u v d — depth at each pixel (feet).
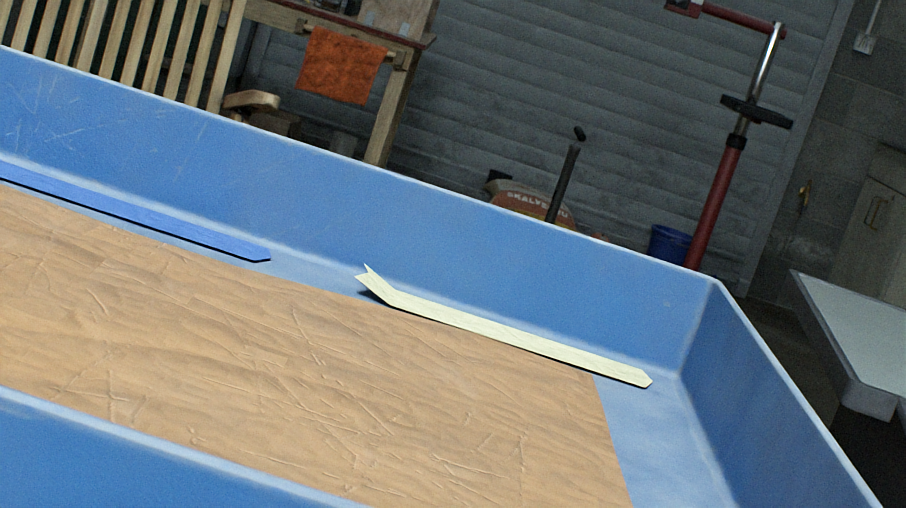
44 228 1.445
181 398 1.112
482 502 1.107
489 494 1.128
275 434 1.105
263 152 1.698
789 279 4.433
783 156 20.946
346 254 1.719
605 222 21.286
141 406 1.069
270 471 1.030
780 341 18.923
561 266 1.712
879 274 19.095
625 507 1.205
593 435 1.375
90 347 1.156
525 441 1.288
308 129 21.167
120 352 1.167
